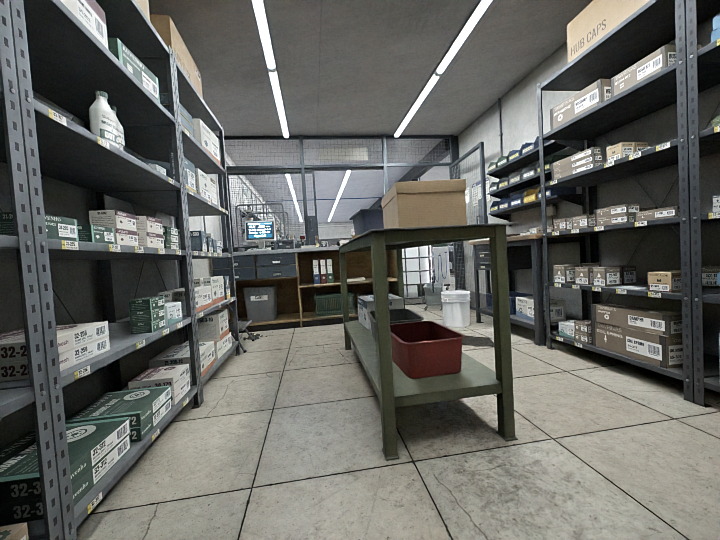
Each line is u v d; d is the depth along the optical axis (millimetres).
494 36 2511
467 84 3209
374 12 2188
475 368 1480
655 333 1686
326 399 1789
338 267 4332
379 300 1210
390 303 2436
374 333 2040
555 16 2333
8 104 753
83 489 956
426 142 4811
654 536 841
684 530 853
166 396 1481
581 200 2532
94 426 1139
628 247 2225
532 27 2435
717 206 1389
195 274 3157
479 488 1049
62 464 837
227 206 2760
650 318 1705
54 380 829
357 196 8708
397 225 1325
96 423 1161
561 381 1834
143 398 1392
